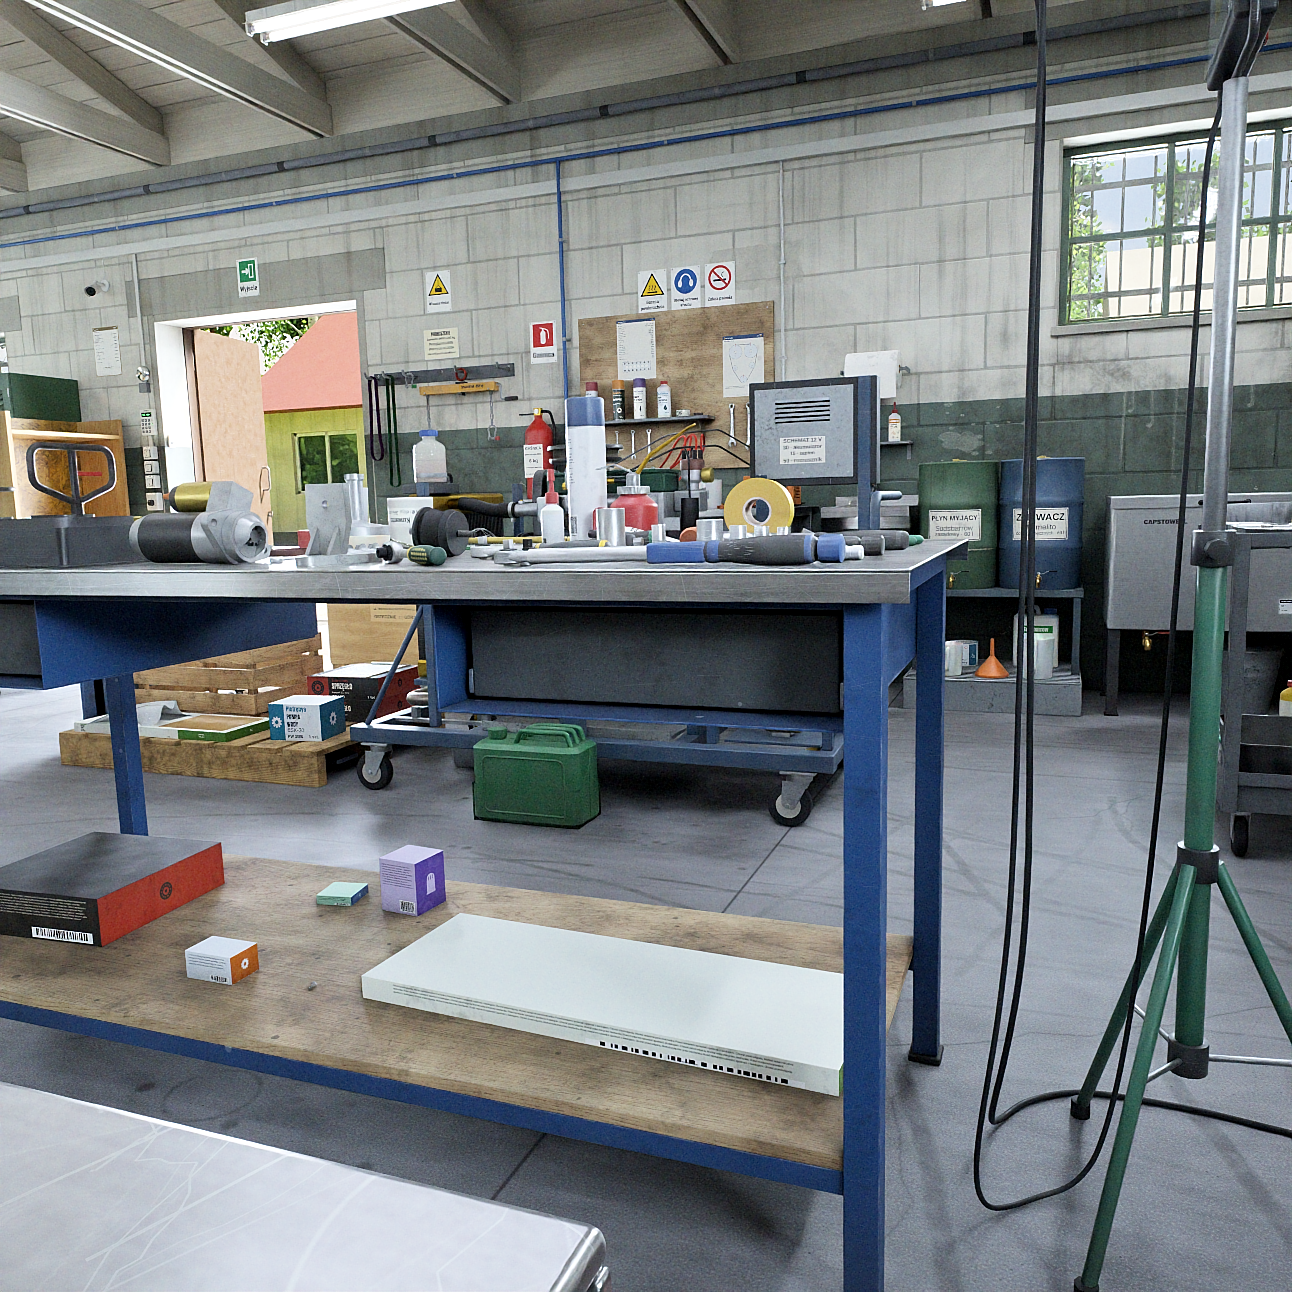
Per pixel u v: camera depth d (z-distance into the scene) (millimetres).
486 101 5627
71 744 3954
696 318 5344
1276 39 4331
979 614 5069
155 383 6669
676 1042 1371
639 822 3083
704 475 3362
